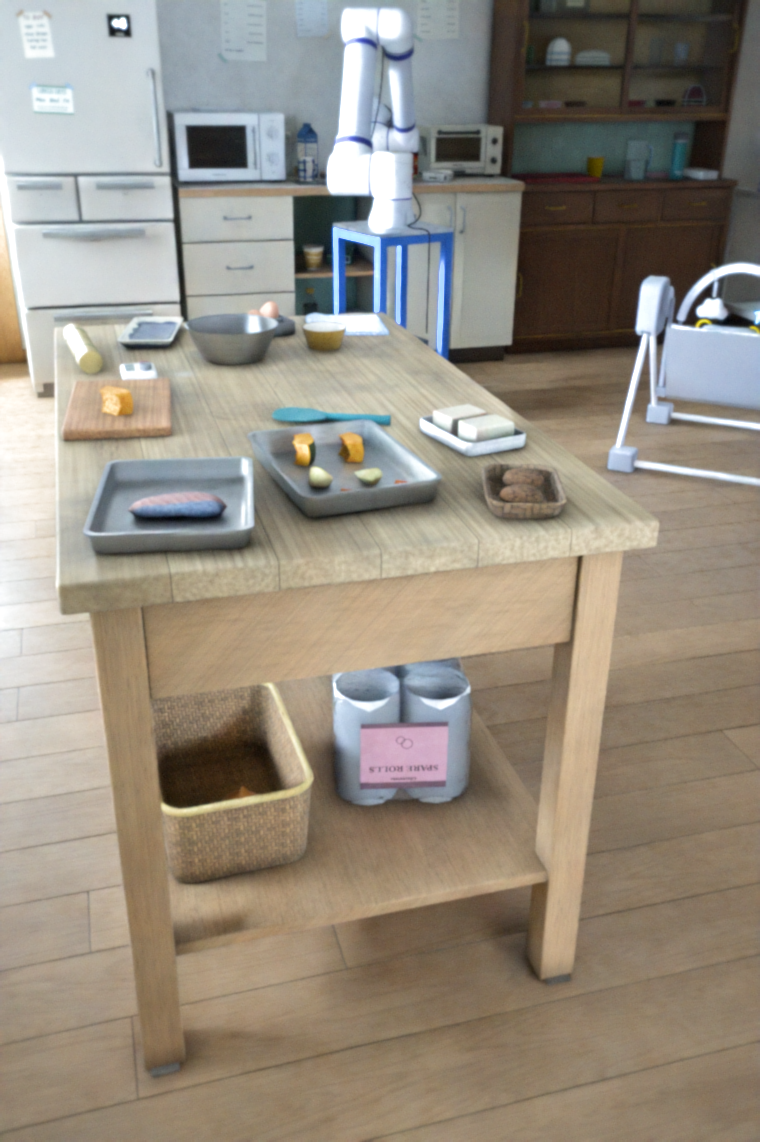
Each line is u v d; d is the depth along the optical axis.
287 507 1.417
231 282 4.900
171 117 4.785
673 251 5.651
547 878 1.678
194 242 5.254
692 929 1.878
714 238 5.680
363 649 1.399
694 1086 1.592
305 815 1.653
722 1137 1.519
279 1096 1.567
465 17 5.263
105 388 1.724
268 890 1.629
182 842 1.590
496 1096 1.571
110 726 1.330
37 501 3.677
